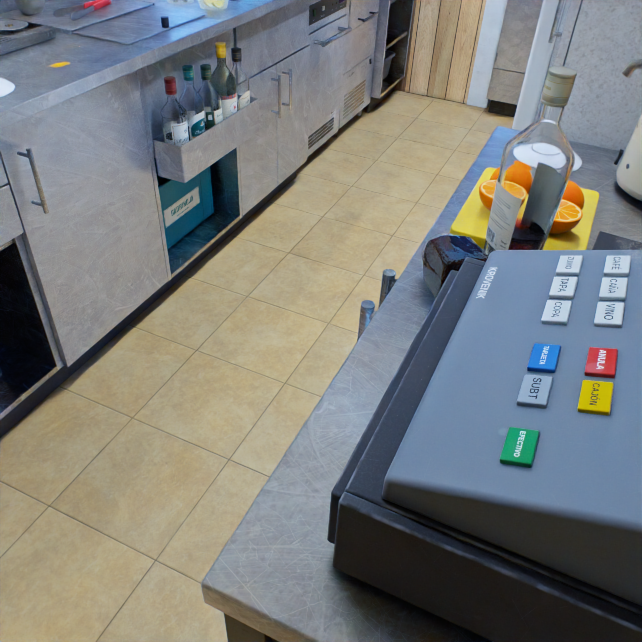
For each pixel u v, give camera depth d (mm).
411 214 2811
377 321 796
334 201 2876
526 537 417
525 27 3418
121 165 1768
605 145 1276
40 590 1411
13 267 1601
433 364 585
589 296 574
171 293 2286
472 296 623
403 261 2512
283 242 2586
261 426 1812
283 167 2748
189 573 1456
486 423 470
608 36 1163
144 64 1685
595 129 1267
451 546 439
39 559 1468
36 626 1349
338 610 506
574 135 1291
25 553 1478
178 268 2210
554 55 1492
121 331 2111
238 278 2376
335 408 677
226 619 597
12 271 1614
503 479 422
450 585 464
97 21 1851
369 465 491
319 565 535
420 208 2858
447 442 463
